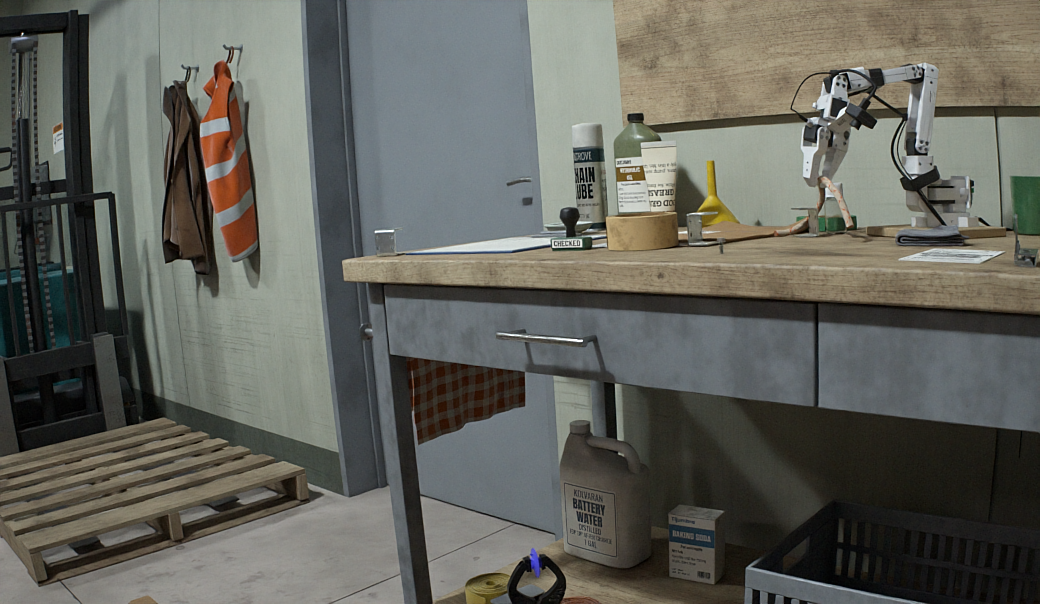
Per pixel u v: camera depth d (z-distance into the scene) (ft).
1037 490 4.480
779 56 5.174
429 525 8.624
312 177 9.003
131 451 10.372
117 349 11.683
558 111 6.578
